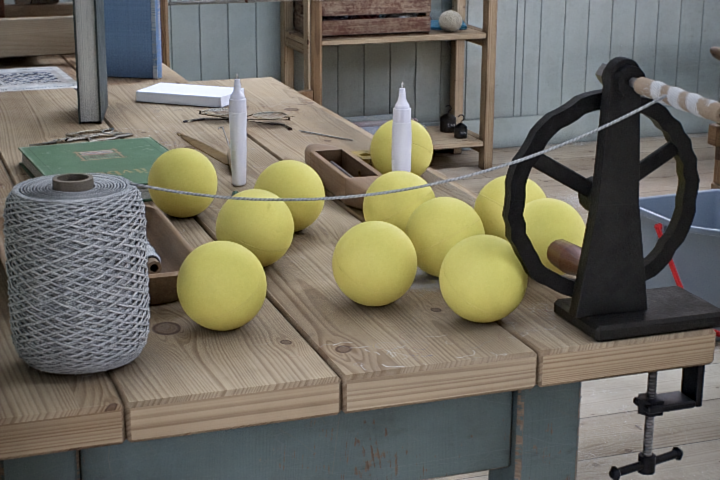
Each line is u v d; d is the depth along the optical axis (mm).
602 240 1014
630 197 1013
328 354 986
